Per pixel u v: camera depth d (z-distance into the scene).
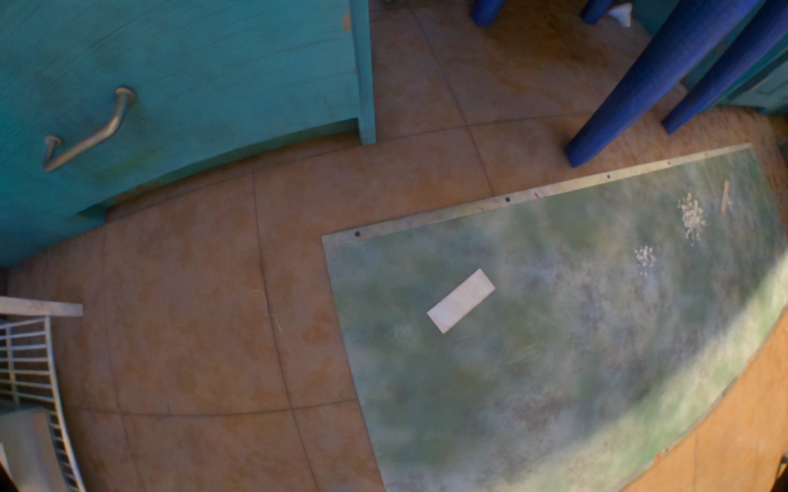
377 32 0.411
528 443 0.257
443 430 0.263
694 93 0.294
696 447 0.235
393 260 0.311
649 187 0.350
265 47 0.156
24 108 0.089
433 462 0.252
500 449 0.256
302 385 0.275
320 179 0.337
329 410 0.268
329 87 0.213
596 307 0.300
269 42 0.153
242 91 0.186
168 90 0.154
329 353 0.286
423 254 0.314
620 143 0.372
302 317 0.295
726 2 0.088
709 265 0.318
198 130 0.207
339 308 0.296
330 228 0.322
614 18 0.480
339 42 0.171
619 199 0.341
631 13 0.510
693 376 0.269
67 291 0.280
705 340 0.284
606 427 0.258
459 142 0.356
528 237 0.322
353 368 0.279
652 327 0.292
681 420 0.250
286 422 0.262
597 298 0.303
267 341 0.286
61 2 0.058
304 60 0.178
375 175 0.340
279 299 0.299
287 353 0.283
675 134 0.391
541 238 0.322
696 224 0.337
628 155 0.367
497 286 0.306
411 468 0.249
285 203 0.328
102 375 0.253
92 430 0.225
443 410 0.269
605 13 0.488
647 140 0.379
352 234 0.317
